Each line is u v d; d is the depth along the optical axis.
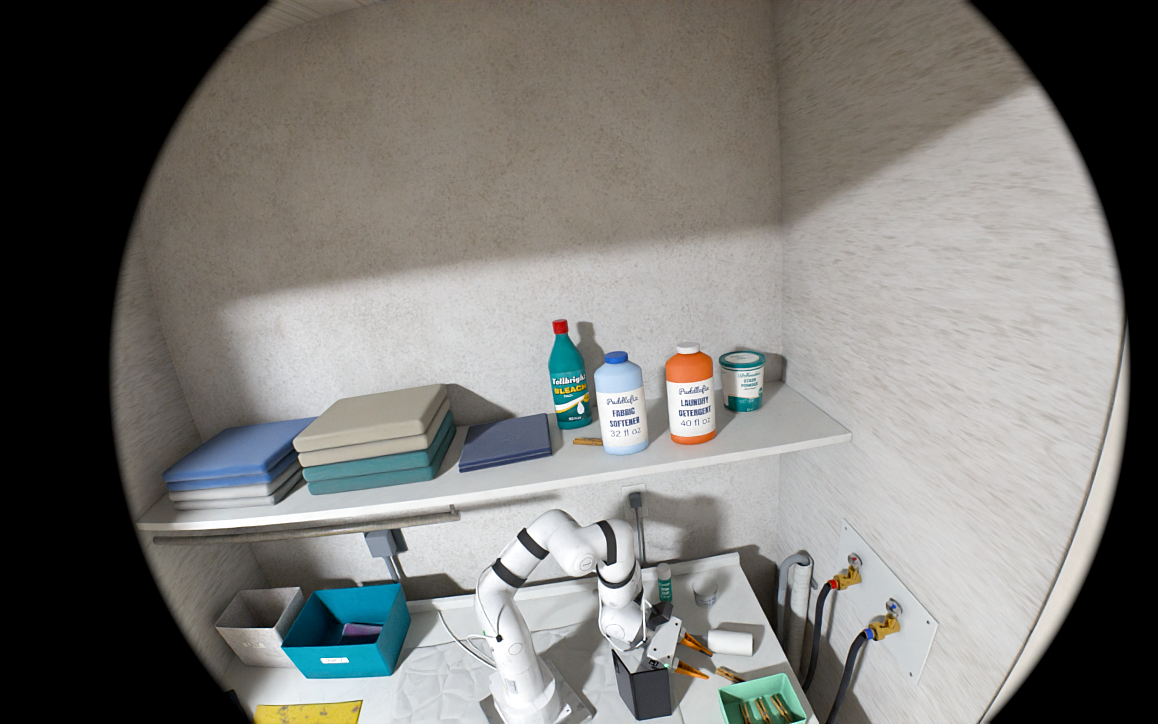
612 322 1.125
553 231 1.040
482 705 0.895
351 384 1.098
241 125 0.875
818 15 0.770
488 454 0.944
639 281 1.100
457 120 0.940
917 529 0.731
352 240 0.992
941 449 0.658
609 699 0.906
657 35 0.929
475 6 0.868
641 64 0.945
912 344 0.699
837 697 0.886
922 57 0.555
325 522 1.212
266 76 0.850
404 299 1.049
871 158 0.721
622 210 1.042
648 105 0.975
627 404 0.889
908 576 0.763
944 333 0.625
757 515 1.369
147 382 0.919
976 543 0.595
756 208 1.075
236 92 0.848
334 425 0.885
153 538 0.845
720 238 1.089
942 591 0.672
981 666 0.574
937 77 0.539
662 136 1.000
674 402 0.916
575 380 1.032
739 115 1.002
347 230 0.984
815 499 1.115
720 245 1.094
